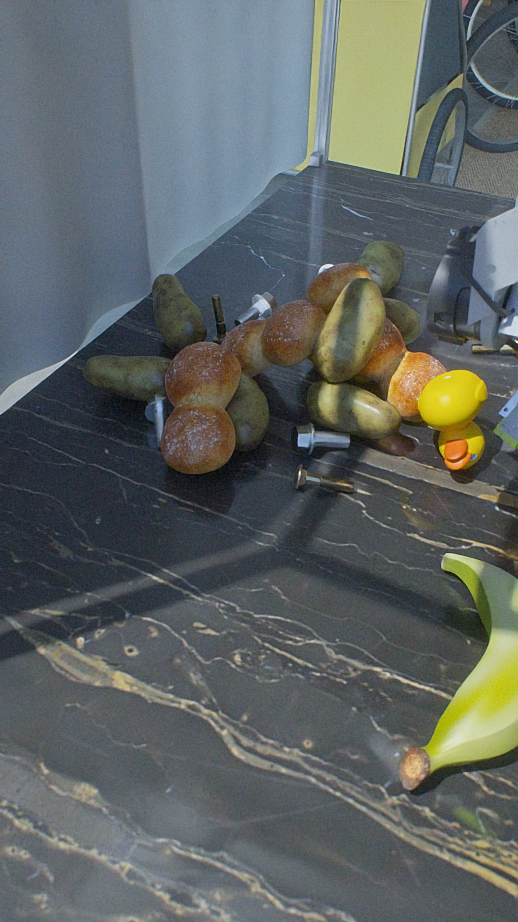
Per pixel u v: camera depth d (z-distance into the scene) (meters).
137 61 0.866
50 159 0.788
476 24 5.448
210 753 0.557
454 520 0.732
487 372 0.909
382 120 2.711
